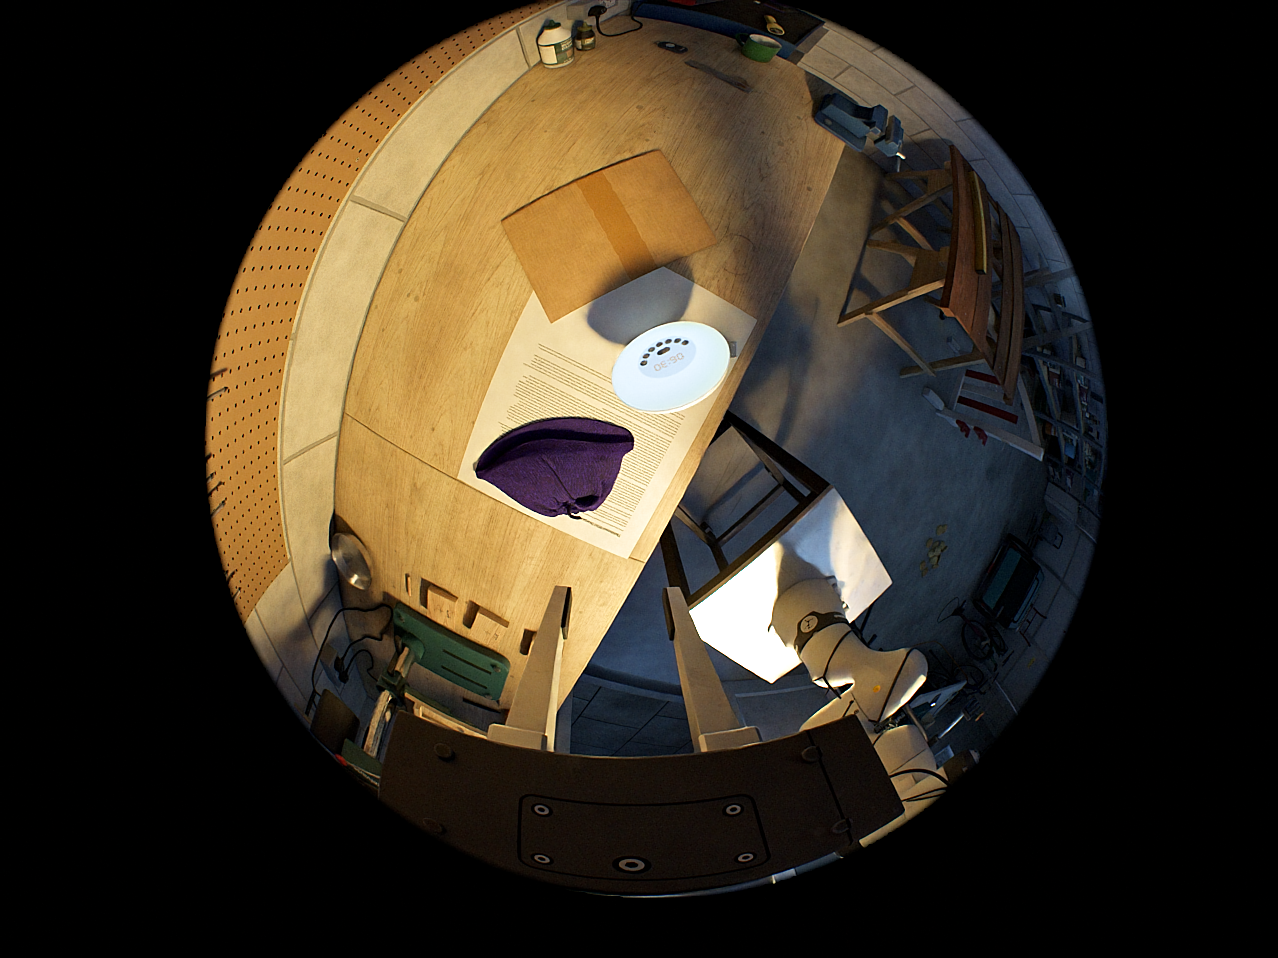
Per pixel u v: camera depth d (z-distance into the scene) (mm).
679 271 575
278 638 252
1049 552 2045
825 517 690
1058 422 1234
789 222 564
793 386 1571
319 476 519
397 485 616
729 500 1672
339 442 578
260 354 208
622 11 318
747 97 477
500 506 645
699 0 231
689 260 572
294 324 297
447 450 611
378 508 623
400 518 633
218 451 115
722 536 1498
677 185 530
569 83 438
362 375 554
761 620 742
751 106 485
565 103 457
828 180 541
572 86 442
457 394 589
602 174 513
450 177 477
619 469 636
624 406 622
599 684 1916
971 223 689
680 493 669
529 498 618
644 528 678
